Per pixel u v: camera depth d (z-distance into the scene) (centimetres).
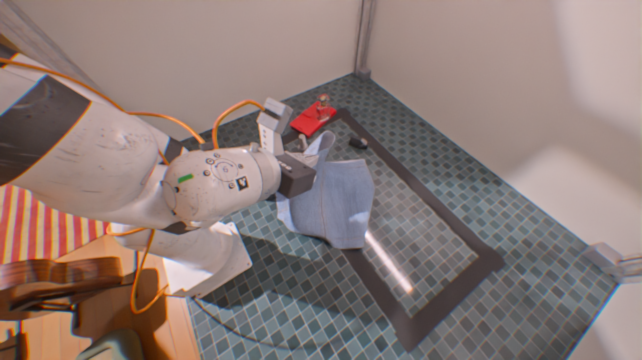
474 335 43.2
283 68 74.1
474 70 55.9
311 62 78.6
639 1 32.5
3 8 34.9
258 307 46.0
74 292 101.2
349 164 66.0
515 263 50.5
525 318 44.6
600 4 35.5
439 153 68.6
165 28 50.3
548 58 43.5
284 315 45.2
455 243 53.1
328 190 56.7
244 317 45.0
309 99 83.6
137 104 58.0
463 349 42.0
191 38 54.3
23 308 88.7
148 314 120.4
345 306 46.0
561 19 39.7
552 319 44.5
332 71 87.0
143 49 50.8
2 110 13.6
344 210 56.3
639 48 34.4
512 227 55.2
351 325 44.2
